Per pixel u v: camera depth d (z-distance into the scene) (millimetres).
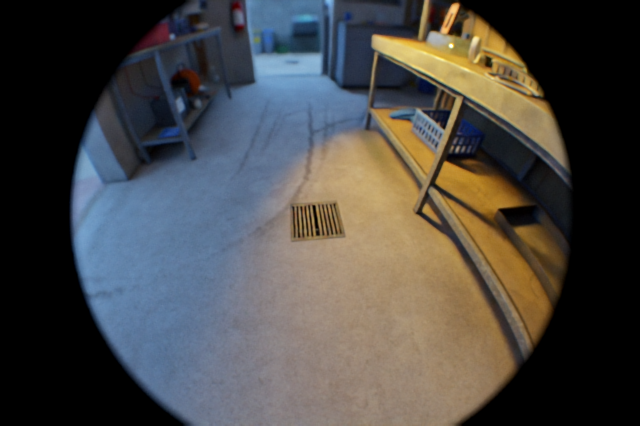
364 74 2961
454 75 817
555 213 1072
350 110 2494
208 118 2320
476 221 979
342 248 1130
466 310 899
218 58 3023
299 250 1117
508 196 1117
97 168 1406
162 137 1539
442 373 729
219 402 656
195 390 674
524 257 820
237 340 810
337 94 2918
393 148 1880
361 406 666
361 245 1146
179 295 926
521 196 1122
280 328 850
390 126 1686
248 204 1352
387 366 756
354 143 1927
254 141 1928
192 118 1785
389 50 1358
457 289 971
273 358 771
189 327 832
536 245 873
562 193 1010
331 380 724
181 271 1012
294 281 996
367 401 676
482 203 1070
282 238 1169
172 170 1610
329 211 1321
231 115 2367
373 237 1185
